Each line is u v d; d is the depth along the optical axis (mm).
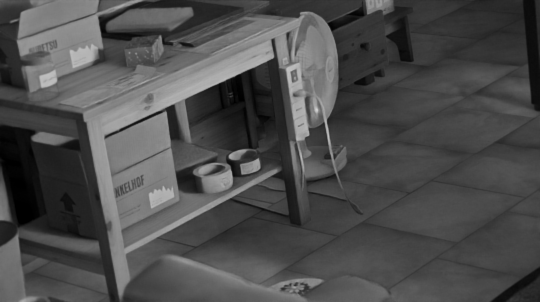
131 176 3997
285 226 4330
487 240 4055
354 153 4803
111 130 3746
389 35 5631
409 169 4612
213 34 4096
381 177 4582
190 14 4253
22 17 3778
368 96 5311
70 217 4001
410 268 3958
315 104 4647
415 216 4271
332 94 4623
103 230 3769
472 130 4854
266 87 4935
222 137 4850
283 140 4242
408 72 5503
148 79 3790
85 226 3969
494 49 5621
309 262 4079
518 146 4670
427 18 6128
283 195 4553
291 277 4005
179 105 4517
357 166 4695
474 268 3906
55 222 4058
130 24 4240
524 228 4096
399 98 5246
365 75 5255
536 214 4171
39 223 4122
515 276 3830
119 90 3736
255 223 4381
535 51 4865
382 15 5282
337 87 4681
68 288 4132
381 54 5305
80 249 3914
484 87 5235
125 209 3997
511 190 4352
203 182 4154
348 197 4470
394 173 4598
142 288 1950
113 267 3795
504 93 5147
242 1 4361
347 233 4224
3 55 3894
